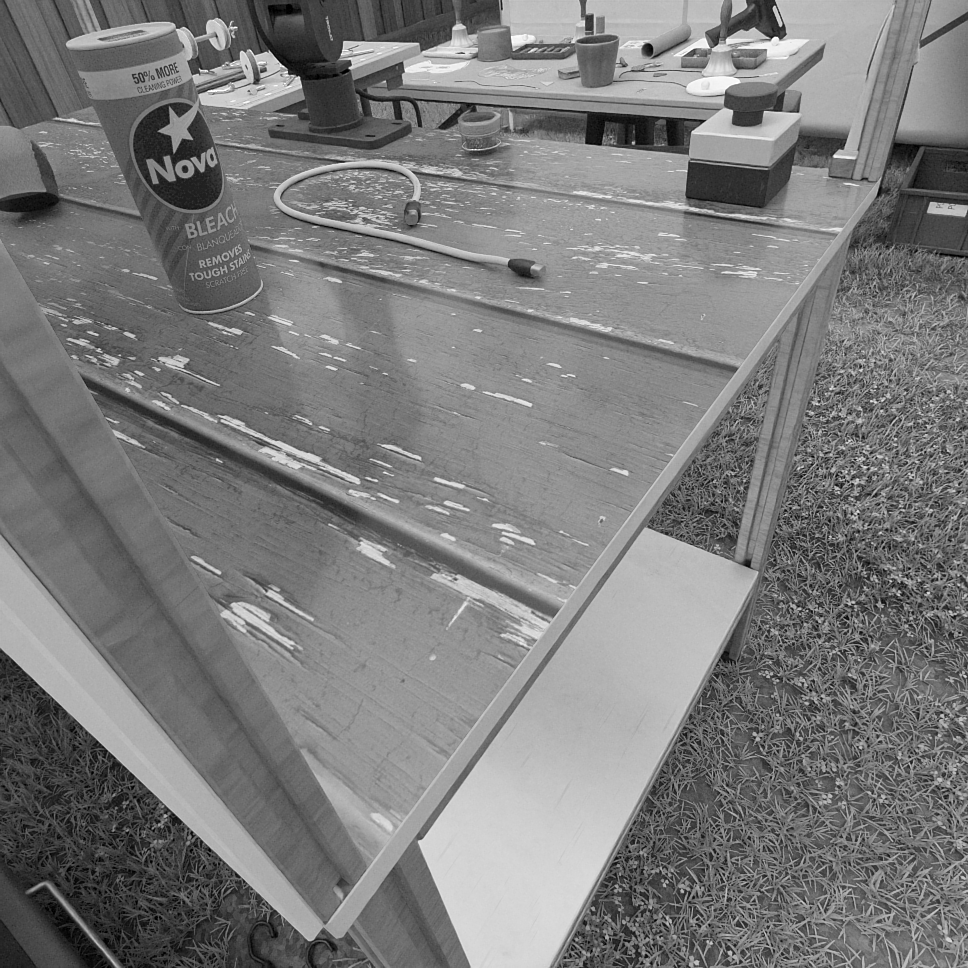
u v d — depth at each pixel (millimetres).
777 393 727
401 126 820
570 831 684
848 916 801
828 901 814
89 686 114
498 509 338
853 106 2327
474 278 527
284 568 324
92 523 110
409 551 324
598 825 685
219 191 488
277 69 1680
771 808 897
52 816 989
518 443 375
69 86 3221
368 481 364
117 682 119
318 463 380
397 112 2156
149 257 625
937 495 1262
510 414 395
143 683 123
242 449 396
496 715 271
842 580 1136
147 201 473
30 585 101
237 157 831
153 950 838
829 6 2205
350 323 494
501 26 2064
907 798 889
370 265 564
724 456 1405
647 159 681
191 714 136
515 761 742
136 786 1004
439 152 765
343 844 204
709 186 581
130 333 518
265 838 170
